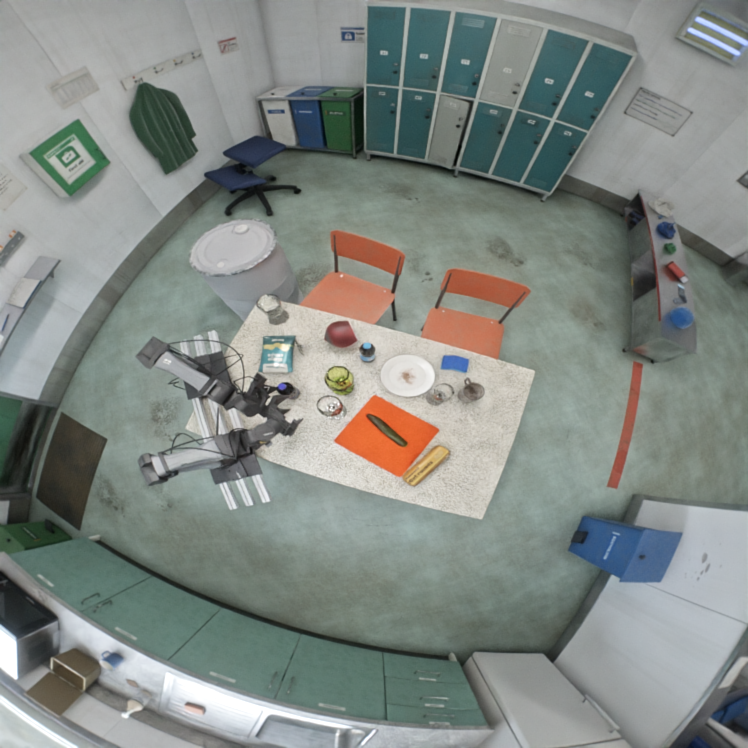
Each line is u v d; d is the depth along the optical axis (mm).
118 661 618
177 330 2080
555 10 729
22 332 1366
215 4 728
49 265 1234
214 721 570
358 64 1704
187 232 2363
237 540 1685
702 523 1142
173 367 810
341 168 2651
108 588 1070
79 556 1203
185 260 2267
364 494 1813
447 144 2196
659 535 1185
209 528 1696
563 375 2078
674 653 677
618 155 1975
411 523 1768
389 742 581
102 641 677
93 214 1491
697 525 1168
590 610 1461
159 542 1634
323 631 1508
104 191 1452
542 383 2055
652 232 2028
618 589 1396
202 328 2090
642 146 1740
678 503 1394
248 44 1309
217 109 1761
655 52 762
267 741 545
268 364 1230
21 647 408
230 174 2039
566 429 1966
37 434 1717
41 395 1663
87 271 1713
